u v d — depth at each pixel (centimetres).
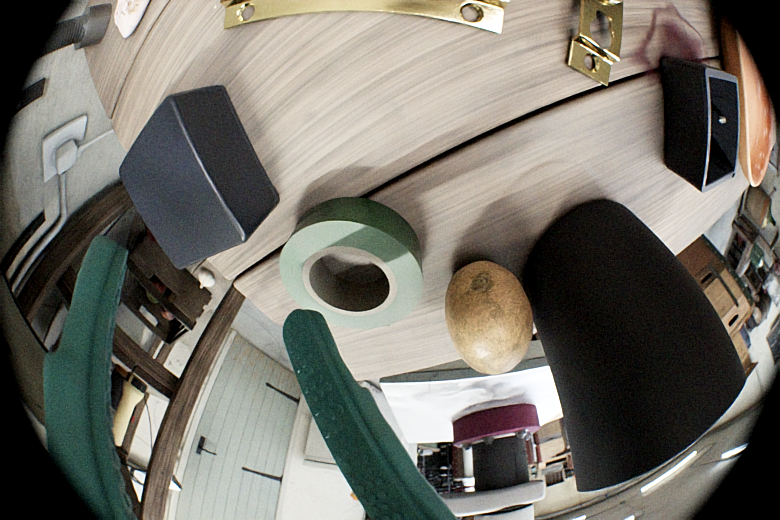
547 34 5.5
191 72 6.4
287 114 7.9
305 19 5.8
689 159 5.1
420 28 6.1
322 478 162.8
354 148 8.7
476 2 5.1
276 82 7.2
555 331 8.1
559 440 305.3
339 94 7.6
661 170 7.5
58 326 20.5
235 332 171.9
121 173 6.0
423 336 15.5
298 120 8.1
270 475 126.0
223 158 6.9
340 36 6.3
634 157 7.5
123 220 46.8
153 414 79.8
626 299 5.5
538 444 324.2
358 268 12.2
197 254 8.2
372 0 5.3
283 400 181.9
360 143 8.6
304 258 9.5
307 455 155.0
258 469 121.7
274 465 135.3
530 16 5.2
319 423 6.5
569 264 8.2
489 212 10.0
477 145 8.5
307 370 7.5
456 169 9.0
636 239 6.4
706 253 74.2
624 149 7.5
